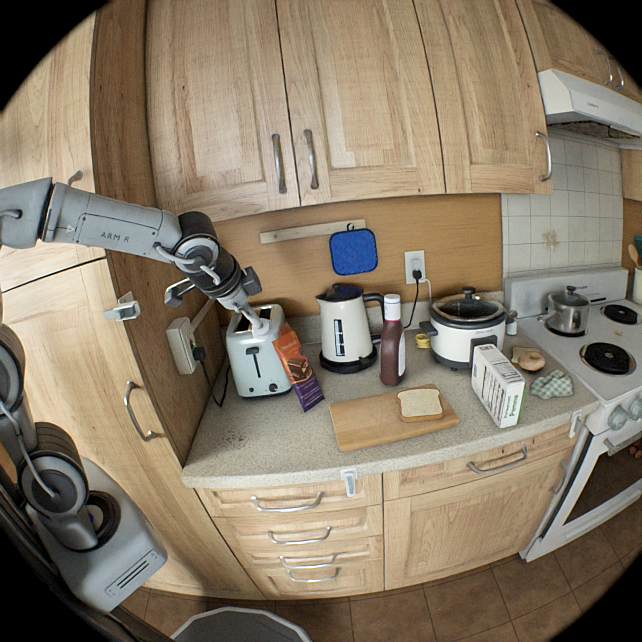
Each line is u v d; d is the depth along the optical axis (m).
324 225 1.114
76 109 0.416
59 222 0.284
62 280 0.536
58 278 0.533
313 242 1.147
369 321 1.238
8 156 0.418
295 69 0.658
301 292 1.207
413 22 0.611
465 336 0.899
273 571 0.909
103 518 0.365
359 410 0.838
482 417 0.758
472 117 0.720
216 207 0.771
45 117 0.407
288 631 0.780
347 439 0.745
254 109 0.693
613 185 1.084
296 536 0.830
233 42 0.615
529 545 1.008
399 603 1.029
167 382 0.734
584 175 1.072
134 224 0.351
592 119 0.695
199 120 0.688
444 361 0.970
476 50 0.640
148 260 0.706
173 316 0.823
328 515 0.795
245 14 0.584
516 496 0.850
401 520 0.827
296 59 0.647
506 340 1.079
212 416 0.900
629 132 0.674
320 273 1.187
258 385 0.935
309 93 0.684
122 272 0.586
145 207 0.370
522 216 1.135
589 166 1.056
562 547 1.037
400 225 1.141
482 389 0.797
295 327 1.229
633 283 1.257
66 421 0.658
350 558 0.892
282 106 0.693
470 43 0.632
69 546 0.288
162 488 0.748
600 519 0.915
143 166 0.677
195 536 0.833
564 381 0.758
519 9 0.566
